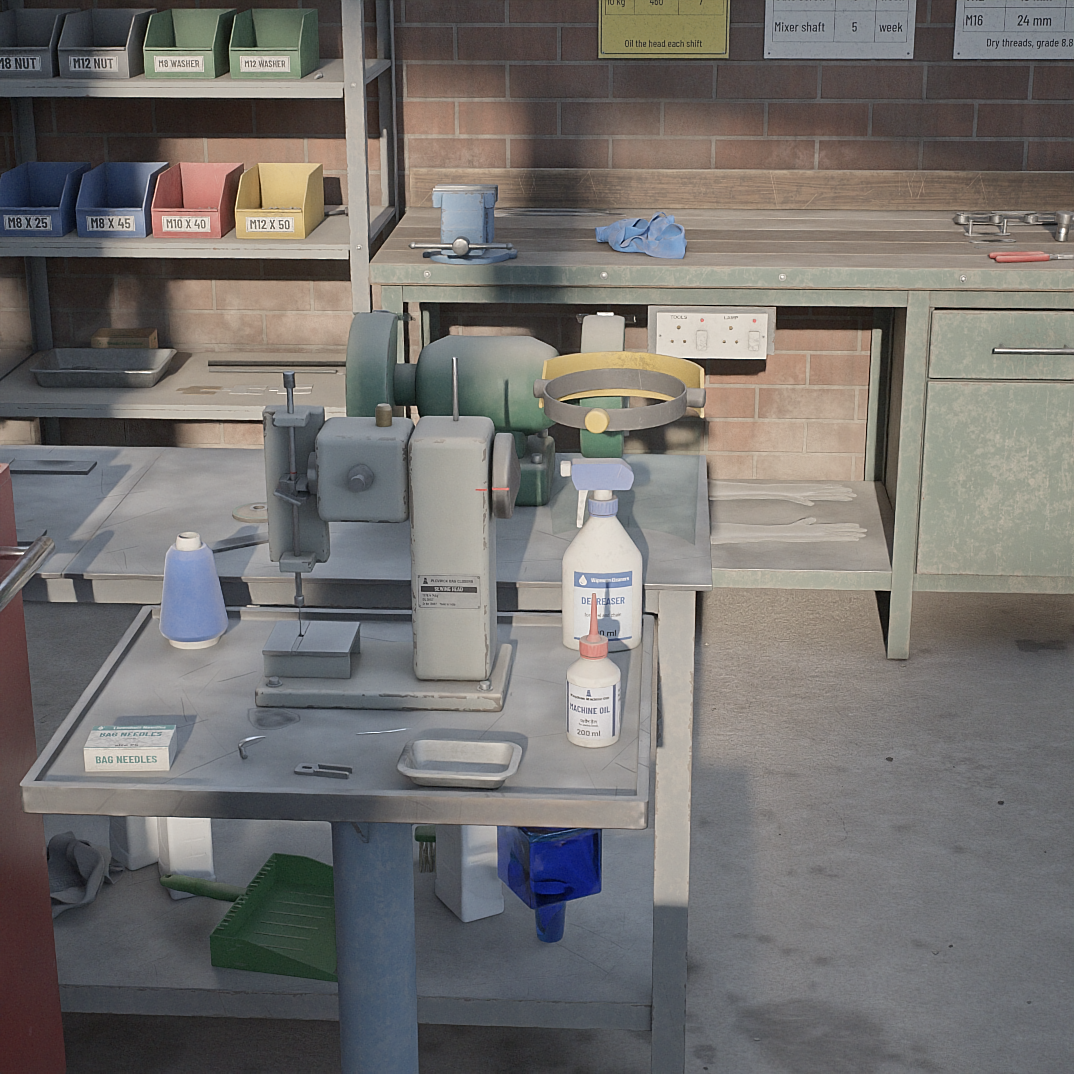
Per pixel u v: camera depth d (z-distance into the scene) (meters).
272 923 2.843
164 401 4.476
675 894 2.592
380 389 2.652
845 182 4.663
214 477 2.853
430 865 2.989
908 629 4.312
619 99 4.676
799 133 4.675
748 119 4.672
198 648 2.350
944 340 4.087
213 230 4.372
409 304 4.868
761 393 4.883
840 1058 2.920
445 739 2.056
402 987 2.283
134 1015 3.036
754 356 4.081
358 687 2.183
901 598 4.290
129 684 2.251
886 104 4.640
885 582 4.286
